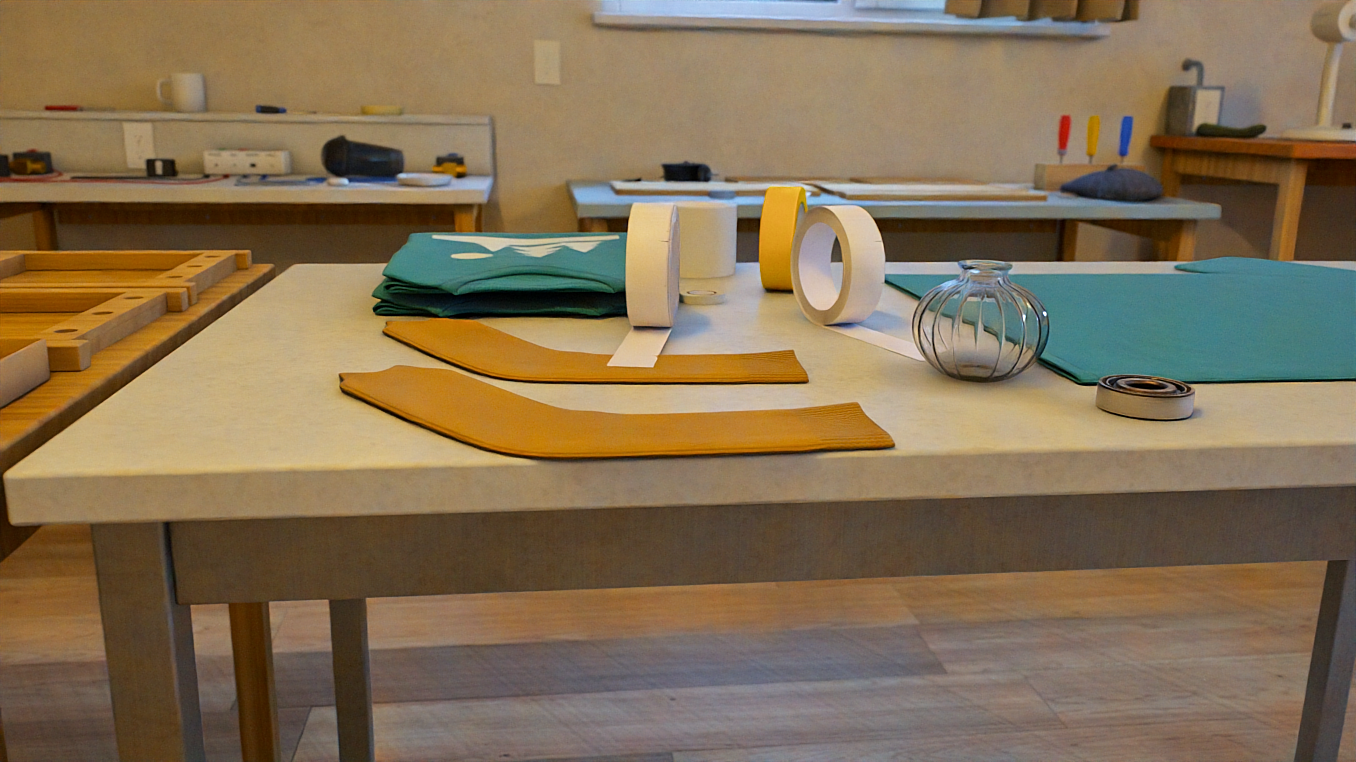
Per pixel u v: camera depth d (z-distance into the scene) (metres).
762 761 1.707
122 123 2.830
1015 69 3.225
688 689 1.912
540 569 0.708
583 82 3.084
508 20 3.019
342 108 3.022
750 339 0.984
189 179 2.640
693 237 1.304
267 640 1.429
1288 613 2.234
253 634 1.408
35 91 2.917
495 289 1.044
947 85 3.212
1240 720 1.841
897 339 0.989
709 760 1.707
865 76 3.176
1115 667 2.009
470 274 1.095
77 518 0.624
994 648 2.072
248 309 1.084
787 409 0.739
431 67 3.024
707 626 2.140
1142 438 0.709
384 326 1.015
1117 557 0.759
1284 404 0.796
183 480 0.626
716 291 1.177
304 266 1.359
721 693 1.900
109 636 0.674
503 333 0.968
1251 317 1.099
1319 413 0.774
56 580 2.296
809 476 0.673
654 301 0.957
